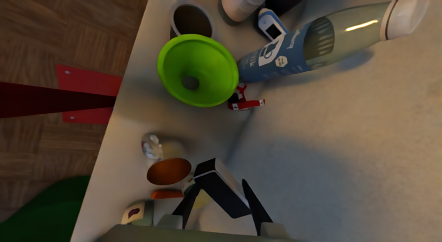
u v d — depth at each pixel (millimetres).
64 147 869
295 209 222
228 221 341
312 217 199
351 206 169
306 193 216
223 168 142
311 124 244
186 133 313
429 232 123
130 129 253
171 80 191
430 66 153
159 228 67
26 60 673
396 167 150
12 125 730
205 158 369
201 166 145
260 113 370
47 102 337
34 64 690
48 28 670
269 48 210
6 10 598
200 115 313
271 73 236
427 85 150
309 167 224
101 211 285
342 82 223
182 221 87
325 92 241
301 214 212
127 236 62
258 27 301
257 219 91
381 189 154
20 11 616
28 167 822
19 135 755
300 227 208
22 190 848
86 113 849
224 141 380
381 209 149
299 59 178
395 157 153
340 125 206
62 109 392
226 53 193
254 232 271
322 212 191
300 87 289
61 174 913
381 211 149
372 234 149
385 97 175
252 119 391
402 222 136
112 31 780
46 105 335
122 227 67
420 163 138
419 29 169
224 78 230
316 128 235
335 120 214
